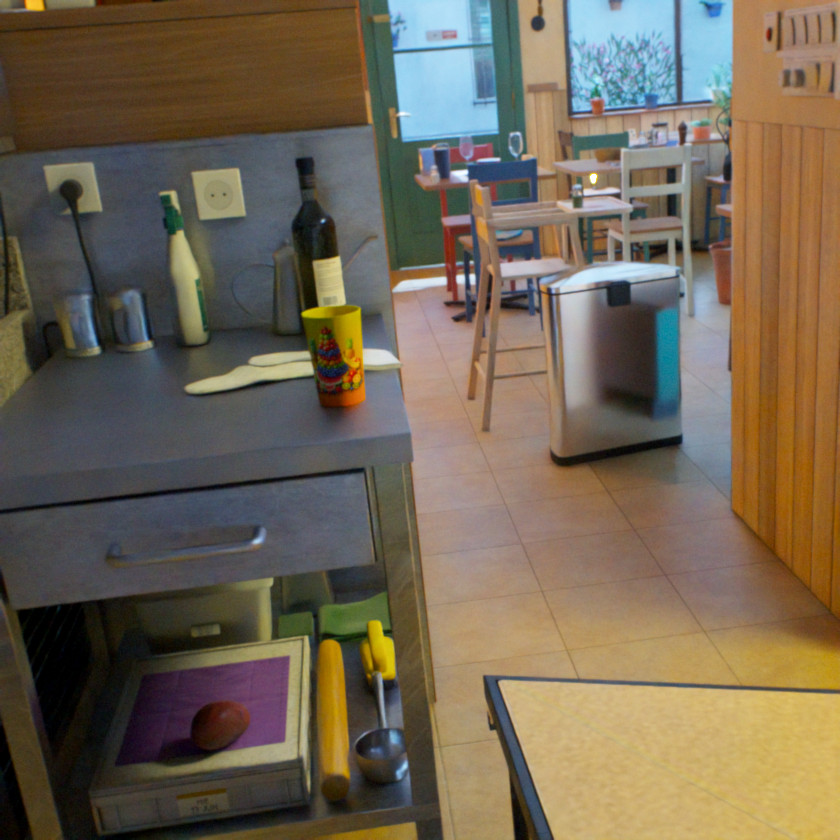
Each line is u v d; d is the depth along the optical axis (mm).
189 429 1530
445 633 2812
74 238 2069
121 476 1409
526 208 4512
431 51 7670
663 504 3510
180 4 2061
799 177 2637
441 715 2454
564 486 3726
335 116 2164
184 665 1946
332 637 2146
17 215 2042
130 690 1878
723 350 5251
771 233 2849
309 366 1768
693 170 8182
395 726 1856
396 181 7918
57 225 2057
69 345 1996
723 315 5942
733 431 3325
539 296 5872
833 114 2421
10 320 1971
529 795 1554
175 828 1645
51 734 2162
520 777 1595
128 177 2046
